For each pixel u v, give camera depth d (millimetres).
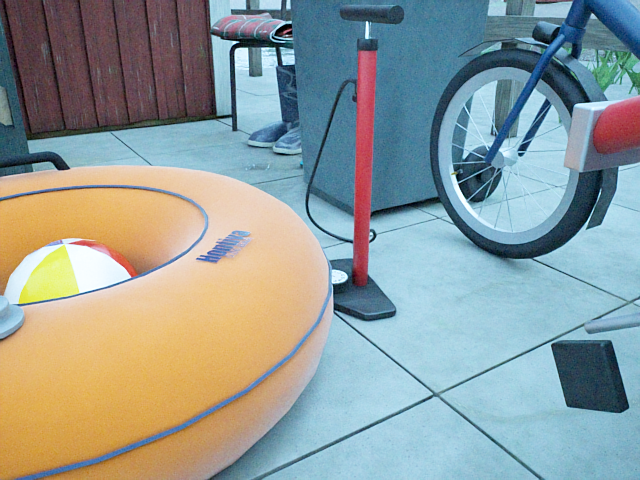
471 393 882
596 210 1090
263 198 962
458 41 1477
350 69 1418
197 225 909
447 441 785
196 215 942
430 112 1523
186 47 2725
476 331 1049
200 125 2798
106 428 534
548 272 1278
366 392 884
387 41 1359
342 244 1425
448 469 738
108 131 2719
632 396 873
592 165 612
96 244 898
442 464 746
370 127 1047
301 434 797
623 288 1204
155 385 564
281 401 690
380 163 1500
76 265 836
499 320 1085
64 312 593
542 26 1110
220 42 2796
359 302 1116
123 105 2672
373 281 1200
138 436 548
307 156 1740
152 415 556
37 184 1041
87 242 889
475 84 1296
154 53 2653
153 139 2514
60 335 565
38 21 2365
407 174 1568
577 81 1089
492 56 1226
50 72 2455
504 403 859
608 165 623
